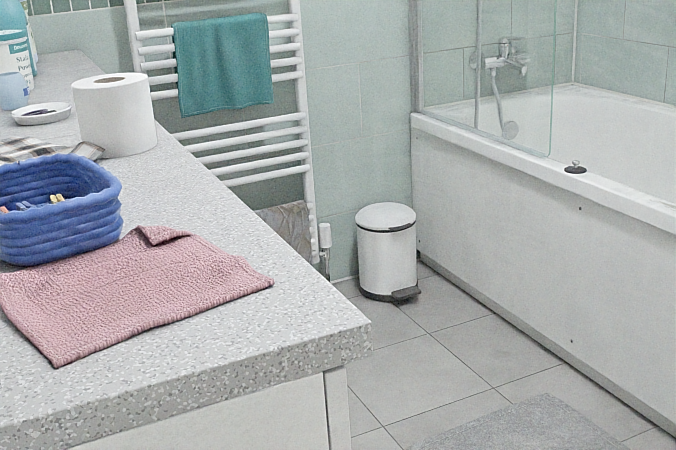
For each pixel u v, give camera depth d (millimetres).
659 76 2438
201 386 514
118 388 494
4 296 621
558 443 1762
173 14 2136
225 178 2360
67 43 2041
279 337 544
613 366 1872
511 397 1956
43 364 528
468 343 2217
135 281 621
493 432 1817
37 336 555
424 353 2182
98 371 515
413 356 2171
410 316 2390
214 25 2085
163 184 891
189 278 630
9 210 790
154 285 621
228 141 2219
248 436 543
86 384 501
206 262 642
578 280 1929
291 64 2228
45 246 671
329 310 577
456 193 2390
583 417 1847
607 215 1781
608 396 1931
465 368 2096
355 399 1993
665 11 2359
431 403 1955
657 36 2410
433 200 2535
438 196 2498
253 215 777
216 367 514
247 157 2368
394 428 1869
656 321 1705
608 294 1835
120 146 1008
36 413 473
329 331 547
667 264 1639
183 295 607
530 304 2146
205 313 585
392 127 2554
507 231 2176
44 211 658
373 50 2434
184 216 787
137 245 704
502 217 2184
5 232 660
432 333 2284
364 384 2055
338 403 571
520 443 1772
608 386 1949
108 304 594
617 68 2599
